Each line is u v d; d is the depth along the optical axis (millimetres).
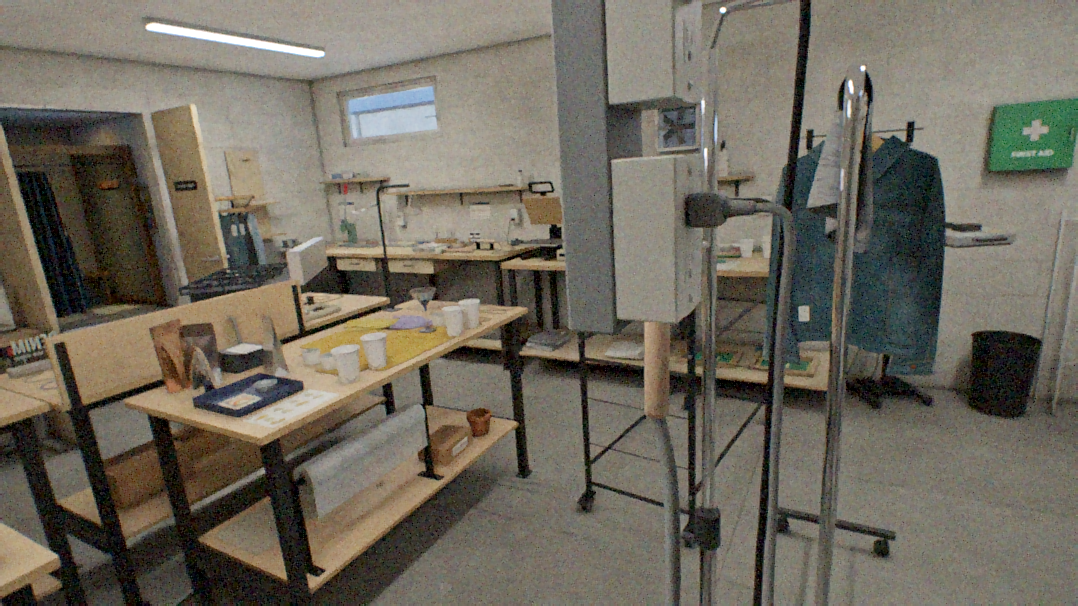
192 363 1772
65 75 3761
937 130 3209
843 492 2529
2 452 3395
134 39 3531
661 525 2386
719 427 3207
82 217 7938
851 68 857
